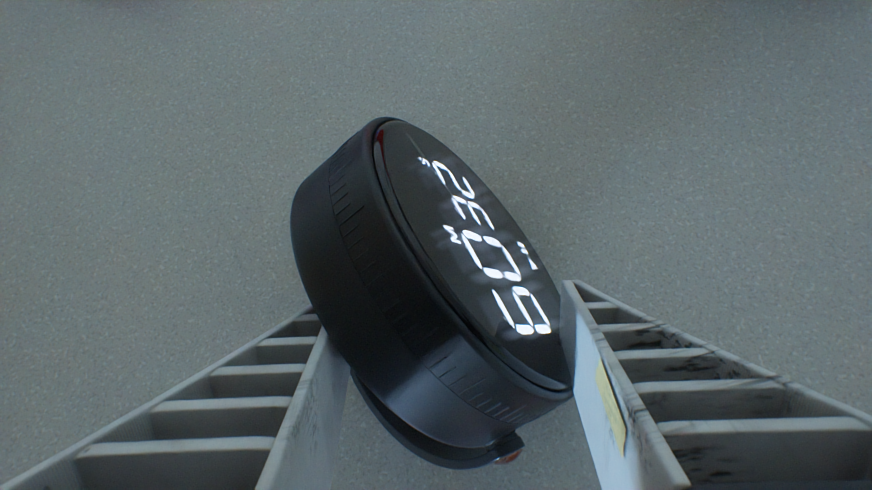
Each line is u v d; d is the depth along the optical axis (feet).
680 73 0.667
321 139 0.687
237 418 0.312
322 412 0.351
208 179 0.684
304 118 0.700
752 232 0.595
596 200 0.624
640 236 0.605
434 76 0.701
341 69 0.719
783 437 0.271
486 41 0.711
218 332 0.617
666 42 0.684
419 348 0.355
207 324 0.621
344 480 0.553
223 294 0.631
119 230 0.672
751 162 0.621
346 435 0.567
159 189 0.686
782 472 0.280
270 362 0.379
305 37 0.742
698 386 0.305
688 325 0.569
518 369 0.369
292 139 0.691
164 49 0.759
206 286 0.637
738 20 0.684
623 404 0.301
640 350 0.342
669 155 0.634
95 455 0.279
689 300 0.578
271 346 0.374
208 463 0.280
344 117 0.694
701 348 0.341
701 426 0.274
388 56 0.719
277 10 0.762
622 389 0.304
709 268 0.587
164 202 0.679
